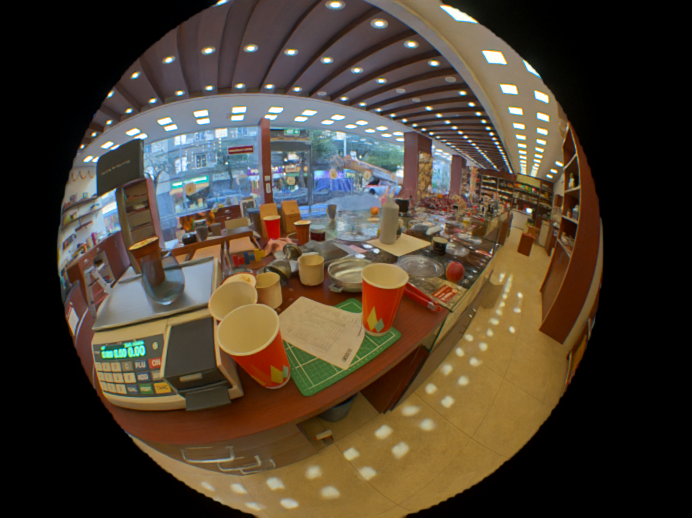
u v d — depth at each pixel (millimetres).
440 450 456
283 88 1855
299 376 267
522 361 767
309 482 383
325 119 3336
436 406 749
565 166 679
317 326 384
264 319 254
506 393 603
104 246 1498
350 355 309
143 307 221
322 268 530
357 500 254
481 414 565
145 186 2285
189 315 250
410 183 4319
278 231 893
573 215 658
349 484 370
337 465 493
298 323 392
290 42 814
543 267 2116
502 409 507
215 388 179
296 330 372
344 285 470
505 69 458
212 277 350
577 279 513
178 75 727
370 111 2651
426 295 438
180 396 153
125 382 105
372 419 756
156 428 92
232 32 524
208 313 263
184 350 185
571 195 736
